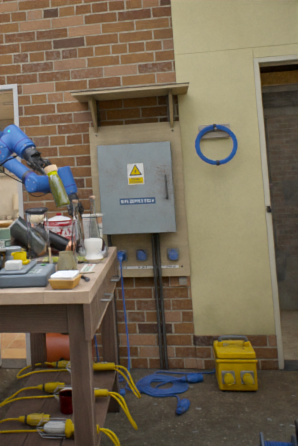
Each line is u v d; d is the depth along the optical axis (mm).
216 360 3178
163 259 3586
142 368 3629
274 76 4782
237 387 3154
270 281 3518
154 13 3749
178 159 3605
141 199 3418
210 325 3568
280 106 7882
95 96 3550
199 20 3692
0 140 2712
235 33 3645
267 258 3529
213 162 3528
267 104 7537
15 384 3467
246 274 3546
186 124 3668
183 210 3581
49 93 3848
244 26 3638
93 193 3692
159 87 3357
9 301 2052
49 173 2570
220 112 3633
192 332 3585
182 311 3604
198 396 3132
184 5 3716
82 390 2064
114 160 3462
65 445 2167
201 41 3682
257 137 3582
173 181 3603
